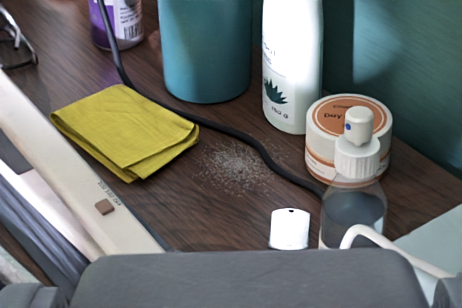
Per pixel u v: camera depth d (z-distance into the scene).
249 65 0.985
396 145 0.931
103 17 0.984
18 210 0.867
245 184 0.894
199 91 0.971
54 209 0.843
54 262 0.819
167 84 0.990
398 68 0.931
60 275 0.810
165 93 0.995
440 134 0.920
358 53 0.966
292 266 0.108
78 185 0.812
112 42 0.988
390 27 0.920
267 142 0.937
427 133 0.932
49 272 0.813
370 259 0.110
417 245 0.653
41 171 0.824
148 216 0.865
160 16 0.956
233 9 0.932
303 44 0.891
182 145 0.922
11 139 0.847
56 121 0.956
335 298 0.100
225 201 0.878
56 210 0.842
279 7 0.884
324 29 0.992
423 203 0.873
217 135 0.945
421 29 0.891
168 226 0.855
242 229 0.852
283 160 0.917
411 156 0.919
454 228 0.664
